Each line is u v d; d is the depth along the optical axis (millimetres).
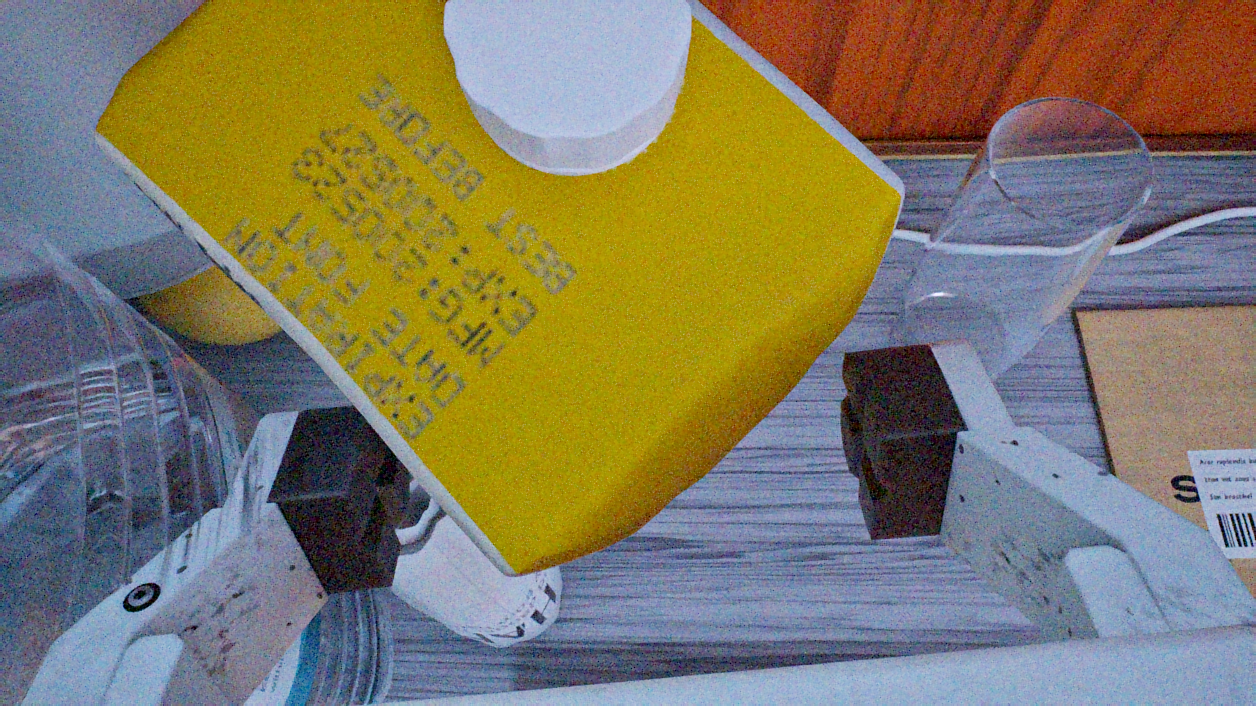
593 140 74
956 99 453
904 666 66
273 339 471
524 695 69
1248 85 437
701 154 84
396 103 86
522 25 75
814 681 66
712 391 83
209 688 87
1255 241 460
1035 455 90
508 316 84
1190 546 79
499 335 84
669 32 75
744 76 85
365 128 86
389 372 86
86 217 301
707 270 83
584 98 74
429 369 85
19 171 276
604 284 83
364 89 86
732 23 409
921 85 444
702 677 68
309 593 106
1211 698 61
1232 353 431
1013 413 430
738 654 392
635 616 401
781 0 396
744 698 66
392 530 112
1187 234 464
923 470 99
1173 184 477
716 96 85
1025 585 95
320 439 106
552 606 380
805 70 437
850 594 400
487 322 84
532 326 84
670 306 83
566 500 83
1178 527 81
